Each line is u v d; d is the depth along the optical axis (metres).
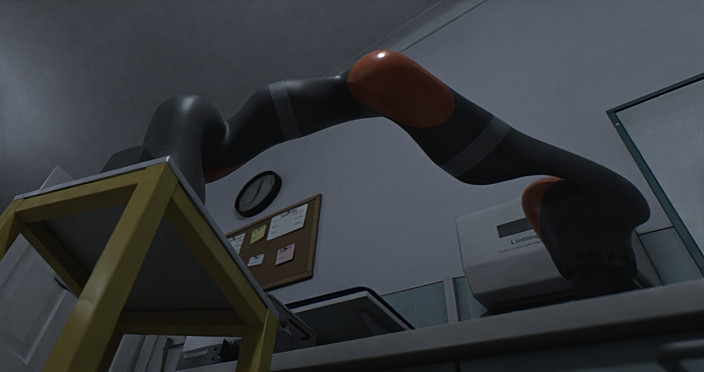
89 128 3.879
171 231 0.810
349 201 1.975
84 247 0.951
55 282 2.358
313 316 1.395
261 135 1.053
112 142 3.869
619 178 0.808
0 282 2.199
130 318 1.006
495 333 0.599
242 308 0.798
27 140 4.298
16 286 2.238
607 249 0.779
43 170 4.470
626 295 0.521
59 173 2.679
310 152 2.497
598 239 0.791
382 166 1.963
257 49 2.878
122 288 0.574
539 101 1.566
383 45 2.559
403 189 1.778
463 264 1.170
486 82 1.823
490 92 1.769
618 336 0.520
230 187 2.968
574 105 1.452
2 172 4.764
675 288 0.493
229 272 0.767
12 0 3.411
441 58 2.158
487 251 1.143
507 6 2.042
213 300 0.881
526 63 1.727
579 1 1.732
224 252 0.772
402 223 1.667
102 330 0.533
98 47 3.352
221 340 1.060
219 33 2.916
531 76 1.666
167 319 0.943
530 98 1.603
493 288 1.094
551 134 1.446
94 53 3.398
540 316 0.572
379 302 1.273
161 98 3.396
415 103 0.898
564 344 0.555
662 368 0.440
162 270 0.889
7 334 2.115
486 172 0.884
